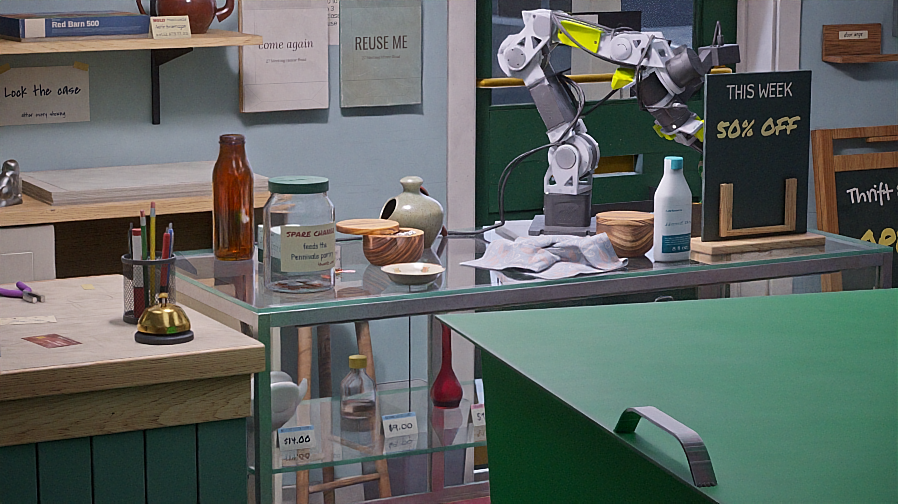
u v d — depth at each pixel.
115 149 4.899
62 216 4.436
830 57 5.780
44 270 4.446
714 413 1.652
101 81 4.858
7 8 4.728
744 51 5.832
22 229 4.410
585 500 1.783
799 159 3.623
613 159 5.779
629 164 5.806
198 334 3.077
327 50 5.044
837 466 1.499
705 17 5.797
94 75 4.847
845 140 5.901
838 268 3.558
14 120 4.774
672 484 1.588
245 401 3.031
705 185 3.538
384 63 5.141
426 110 5.266
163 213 4.542
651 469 1.627
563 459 1.827
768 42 5.744
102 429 2.935
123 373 2.911
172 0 4.714
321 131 5.139
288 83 5.010
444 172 5.317
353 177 5.199
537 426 1.887
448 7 5.237
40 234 4.430
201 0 4.723
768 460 1.515
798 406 1.675
